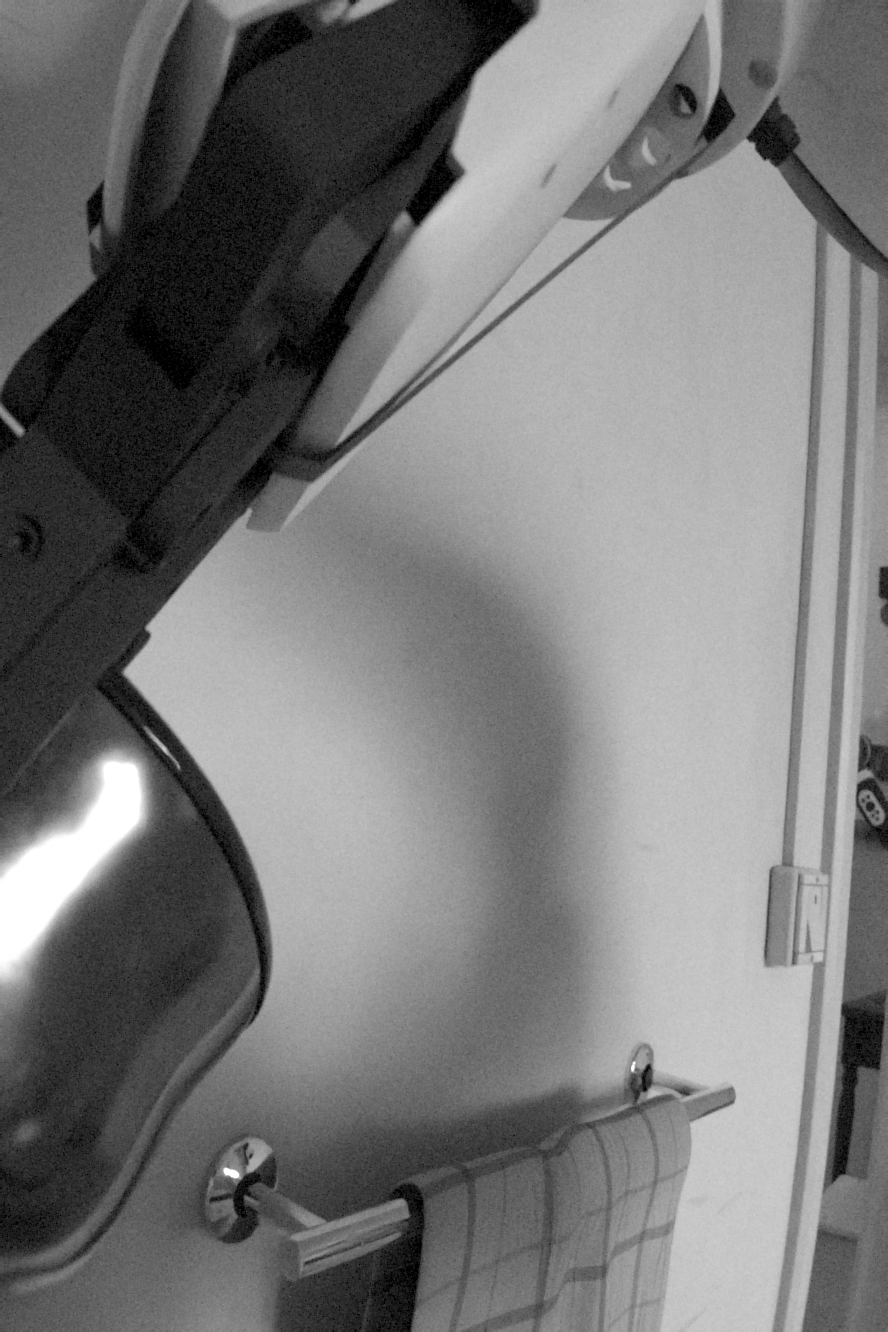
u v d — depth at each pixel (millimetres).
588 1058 583
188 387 114
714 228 703
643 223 619
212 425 124
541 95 121
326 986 413
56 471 118
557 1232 425
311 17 119
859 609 927
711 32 166
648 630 634
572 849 565
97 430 117
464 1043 489
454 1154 484
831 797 905
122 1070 135
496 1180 405
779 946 790
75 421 117
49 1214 127
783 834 828
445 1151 478
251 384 115
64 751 130
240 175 97
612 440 593
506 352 507
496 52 128
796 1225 867
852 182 246
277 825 391
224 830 146
